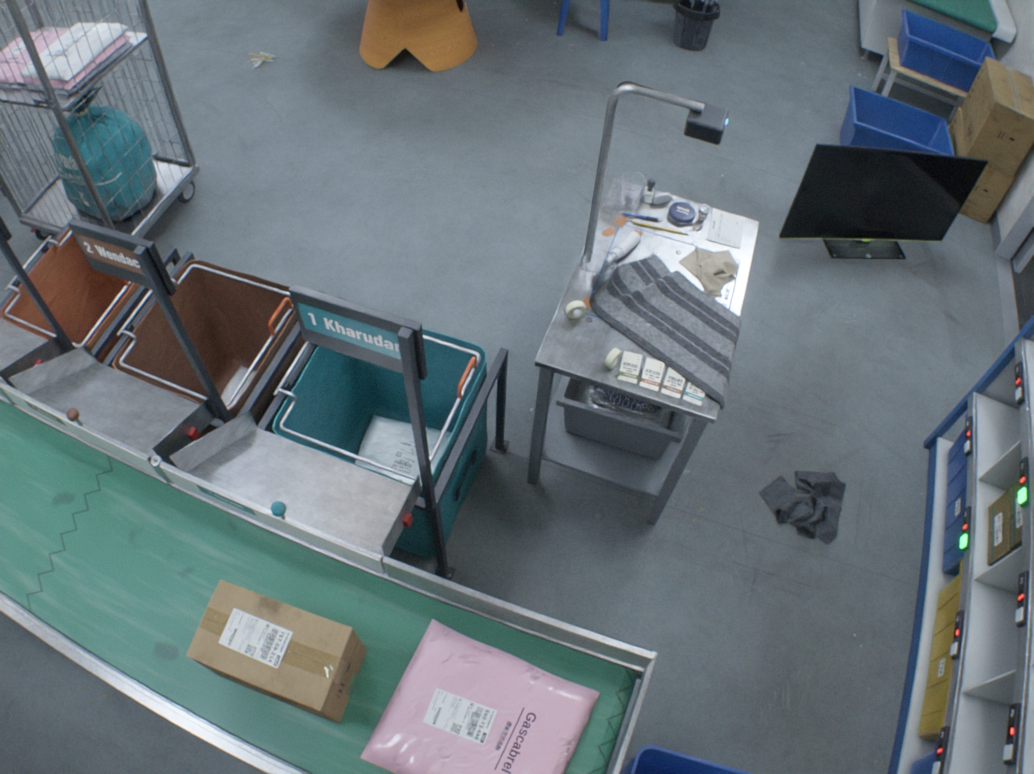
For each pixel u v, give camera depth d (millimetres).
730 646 2273
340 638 1302
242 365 2808
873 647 2260
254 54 3991
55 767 1932
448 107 3747
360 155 3516
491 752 1337
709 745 2096
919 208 3088
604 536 2479
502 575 2395
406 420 2693
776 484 2592
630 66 4037
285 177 3423
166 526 1602
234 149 3549
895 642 2267
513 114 3725
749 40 4317
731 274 2110
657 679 2214
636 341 1985
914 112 3513
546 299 3034
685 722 2137
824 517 2502
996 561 1948
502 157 3524
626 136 3654
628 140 3636
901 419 2766
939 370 2910
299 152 3529
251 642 1286
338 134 3610
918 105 4072
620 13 4407
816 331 2995
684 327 2017
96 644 1435
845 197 3016
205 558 1566
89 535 1576
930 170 2878
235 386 2657
